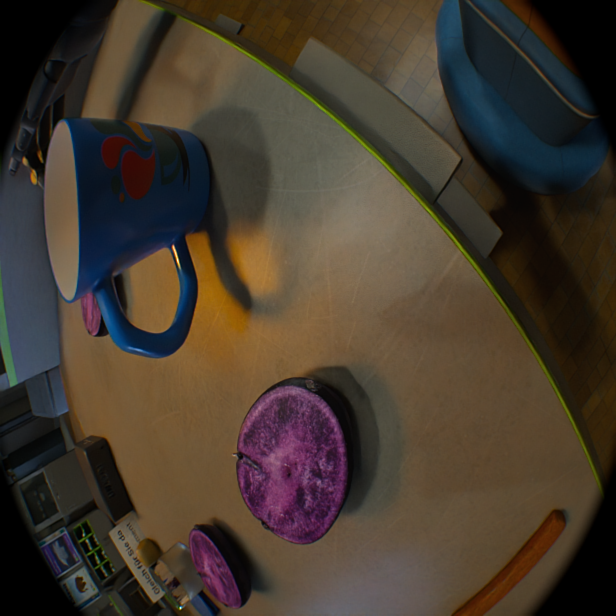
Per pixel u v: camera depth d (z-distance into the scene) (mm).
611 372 552
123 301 304
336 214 164
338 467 158
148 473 364
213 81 190
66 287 149
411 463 166
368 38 789
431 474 160
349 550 202
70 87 297
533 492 126
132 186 137
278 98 167
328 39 853
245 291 205
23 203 327
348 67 173
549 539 110
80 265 118
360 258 162
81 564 3089
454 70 555
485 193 726
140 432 345
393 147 171
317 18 851
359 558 199
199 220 209
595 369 592
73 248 164
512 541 135
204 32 186
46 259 442
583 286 596
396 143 169
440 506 160
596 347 585
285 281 188
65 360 555
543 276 670
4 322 384
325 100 185
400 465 170
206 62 190
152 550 422
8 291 370
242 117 183
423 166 164
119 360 339
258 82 172
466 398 144
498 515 140
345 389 180
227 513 273
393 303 157
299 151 168
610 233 508
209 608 364
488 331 133
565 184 489
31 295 439
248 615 323
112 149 123
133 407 341
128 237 145
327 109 159
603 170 483
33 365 523
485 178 717
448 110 728
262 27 960
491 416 138
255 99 175
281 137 171
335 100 182
